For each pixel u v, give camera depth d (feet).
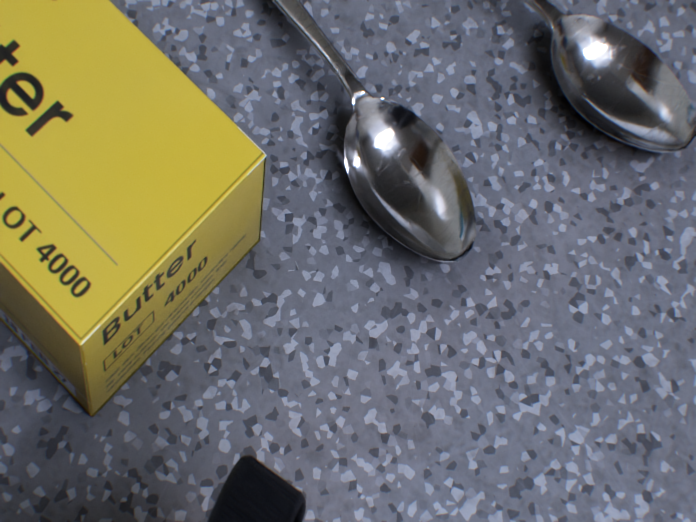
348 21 1.329
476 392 1.196
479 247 1.250
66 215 1.085
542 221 1.265
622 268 1.254
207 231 1.116
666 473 1.184
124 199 1.095
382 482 1.158
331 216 1.248
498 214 1.264
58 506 1.127
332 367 1.193
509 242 1.254
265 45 1.311
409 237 1.229
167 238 1.086
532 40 1.339
